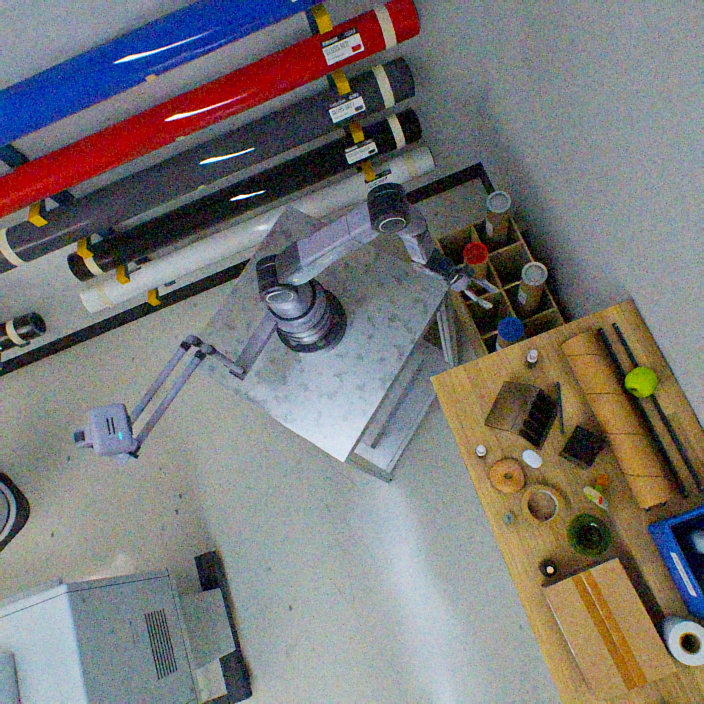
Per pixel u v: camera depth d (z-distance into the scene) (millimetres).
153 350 2929
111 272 2575
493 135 2391
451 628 2358
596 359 1559
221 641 2273
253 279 1865
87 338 3007
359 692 2357
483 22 1988
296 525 2576
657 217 1362
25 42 1538
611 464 1571
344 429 1685
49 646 1450
